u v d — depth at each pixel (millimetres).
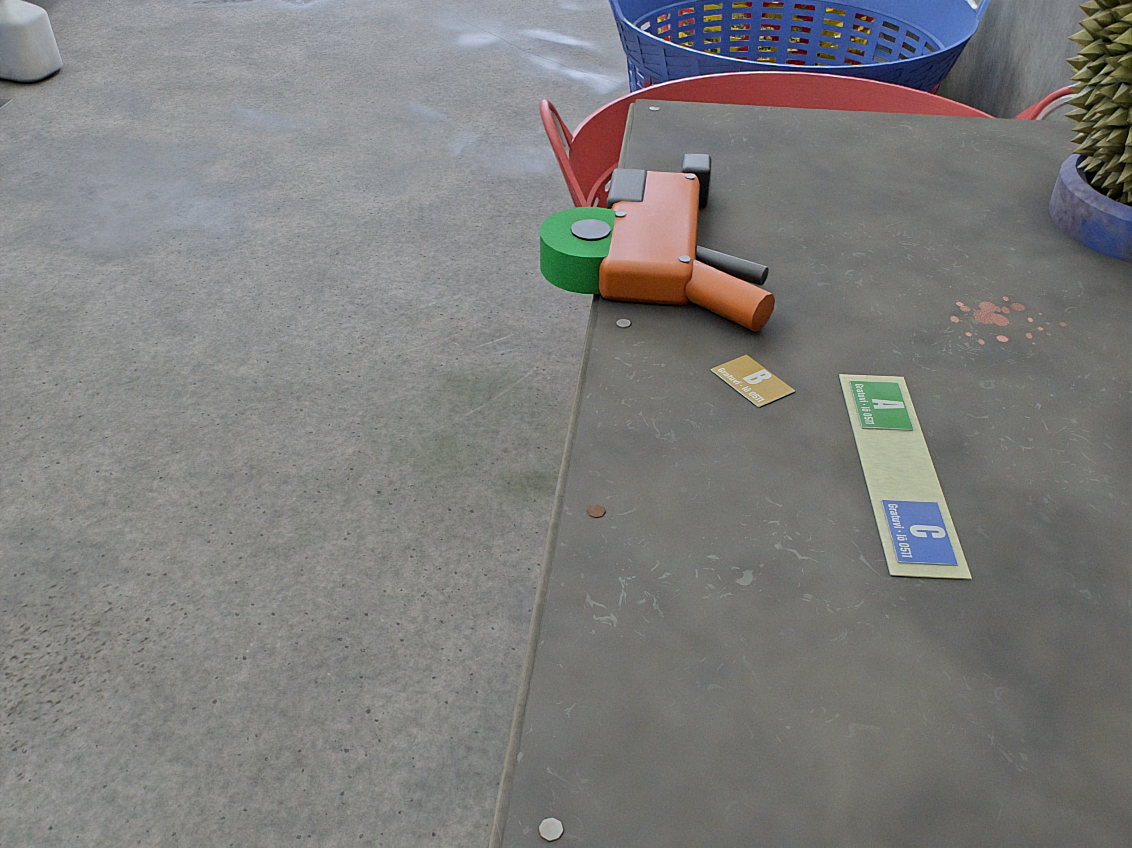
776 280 743
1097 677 477
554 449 1733
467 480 1671
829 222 811
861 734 452
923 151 913
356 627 1435
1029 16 1911
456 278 2152
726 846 411
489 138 2688
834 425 616
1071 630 498
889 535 544
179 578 1502
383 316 2038
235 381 1868
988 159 901
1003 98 2018
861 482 577
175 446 1727
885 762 441
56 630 1427
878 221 813
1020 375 657
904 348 679
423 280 2144
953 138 934
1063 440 608
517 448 1734
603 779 433
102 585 1490
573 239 722
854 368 661
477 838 1199
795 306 717
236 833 1201
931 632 496
